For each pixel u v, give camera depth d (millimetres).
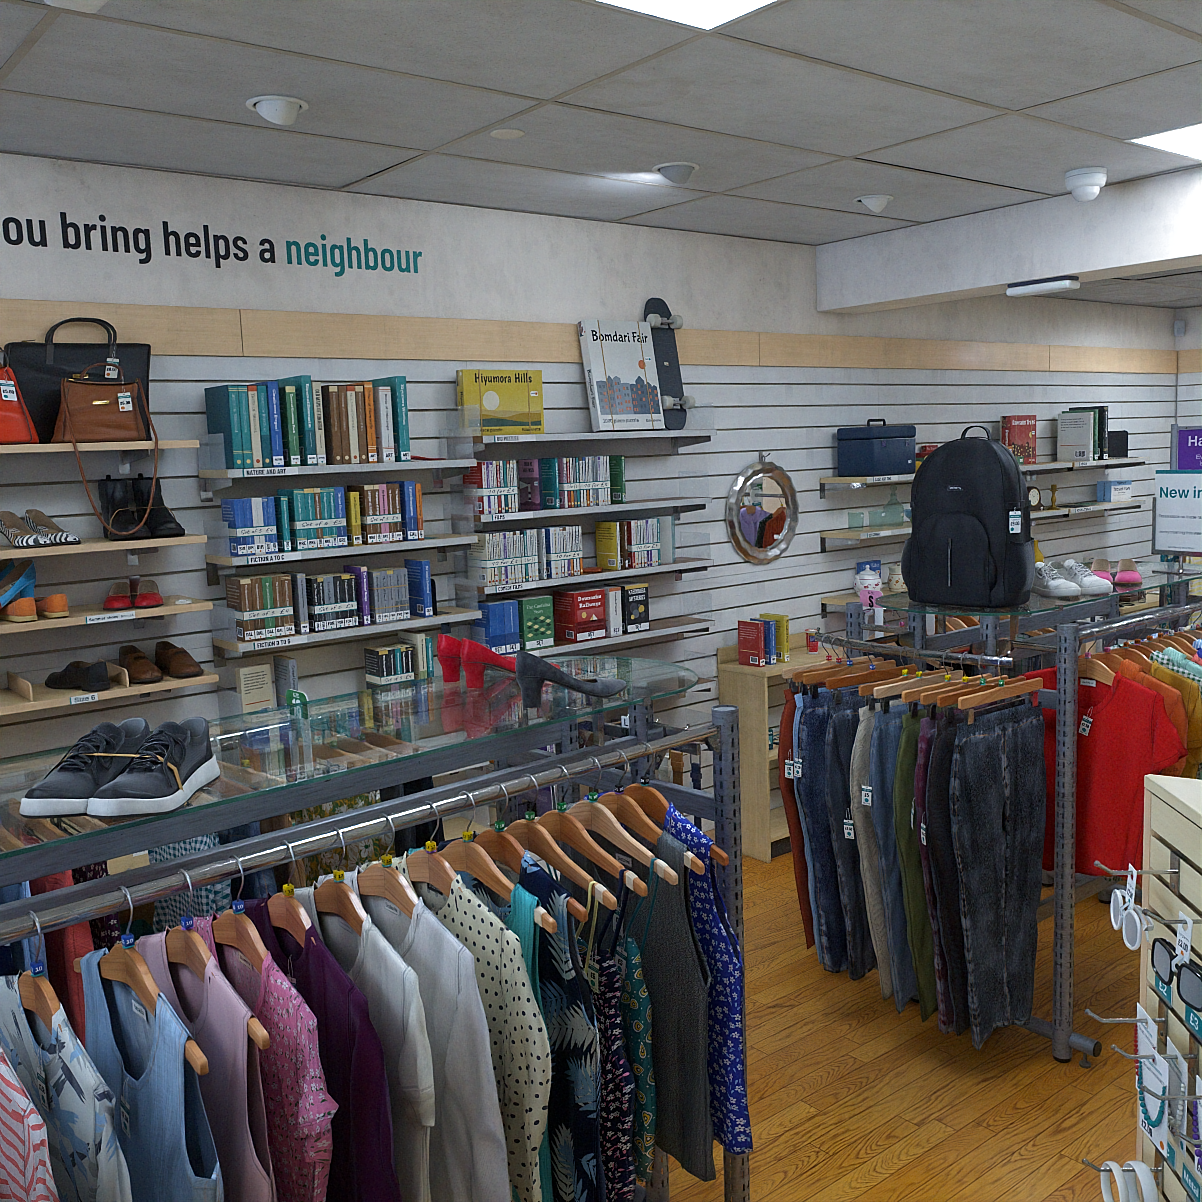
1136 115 3404
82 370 3409
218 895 2310
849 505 5749
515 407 4346
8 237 3360
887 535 5567
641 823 2184
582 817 2207
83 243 3487
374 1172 1640
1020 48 2768
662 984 2175
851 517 5765
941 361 6102
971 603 3459
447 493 4331
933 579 3537
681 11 2443
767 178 4041
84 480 3229
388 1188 1645
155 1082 1557
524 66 2760
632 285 4810
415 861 1971
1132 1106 3202
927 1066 3444
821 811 3558
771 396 5346
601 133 3374
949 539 3482
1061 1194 2845
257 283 3827
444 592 4342
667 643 5063
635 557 4665
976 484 3438
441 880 1921
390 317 4103
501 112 3135
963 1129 3126
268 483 3885
